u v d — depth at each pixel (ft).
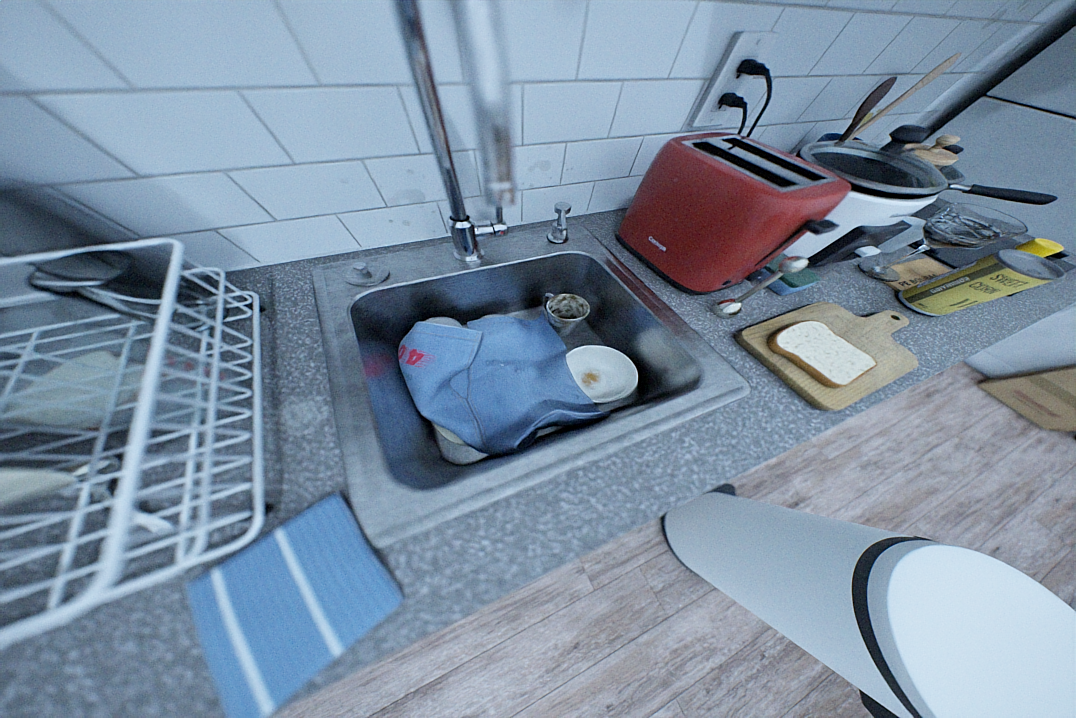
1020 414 4.428
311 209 1.212
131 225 1.041
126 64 0.722
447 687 2.437
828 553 1.662
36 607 0.670
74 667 0.622
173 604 0.688
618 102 1.247
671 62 1.171
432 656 2.536
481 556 0.780
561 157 1.399
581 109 1.219
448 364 1.387
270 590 0.690
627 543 3.119
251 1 0.701
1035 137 1.926
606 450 0.957
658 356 1.431
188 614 0.680
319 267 1.370
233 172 1.002
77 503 0.789
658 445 0.991
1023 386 4.323
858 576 1.469
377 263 1.394
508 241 1.596
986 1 1.421
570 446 0.961
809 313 1.358
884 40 1.424
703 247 1.201
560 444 0.963
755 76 1.360
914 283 1.607
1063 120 1.826
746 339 1.238
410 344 1.420
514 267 1.539
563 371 1.475
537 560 0.783
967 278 1.286
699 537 2.606
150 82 0.761
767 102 1.240
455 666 2.510
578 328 1.939
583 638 2.666
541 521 0.837
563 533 0.823
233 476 0.851
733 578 2.163
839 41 1.345
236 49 0.760
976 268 1.263
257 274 1.333
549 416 1.181
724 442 1.013
